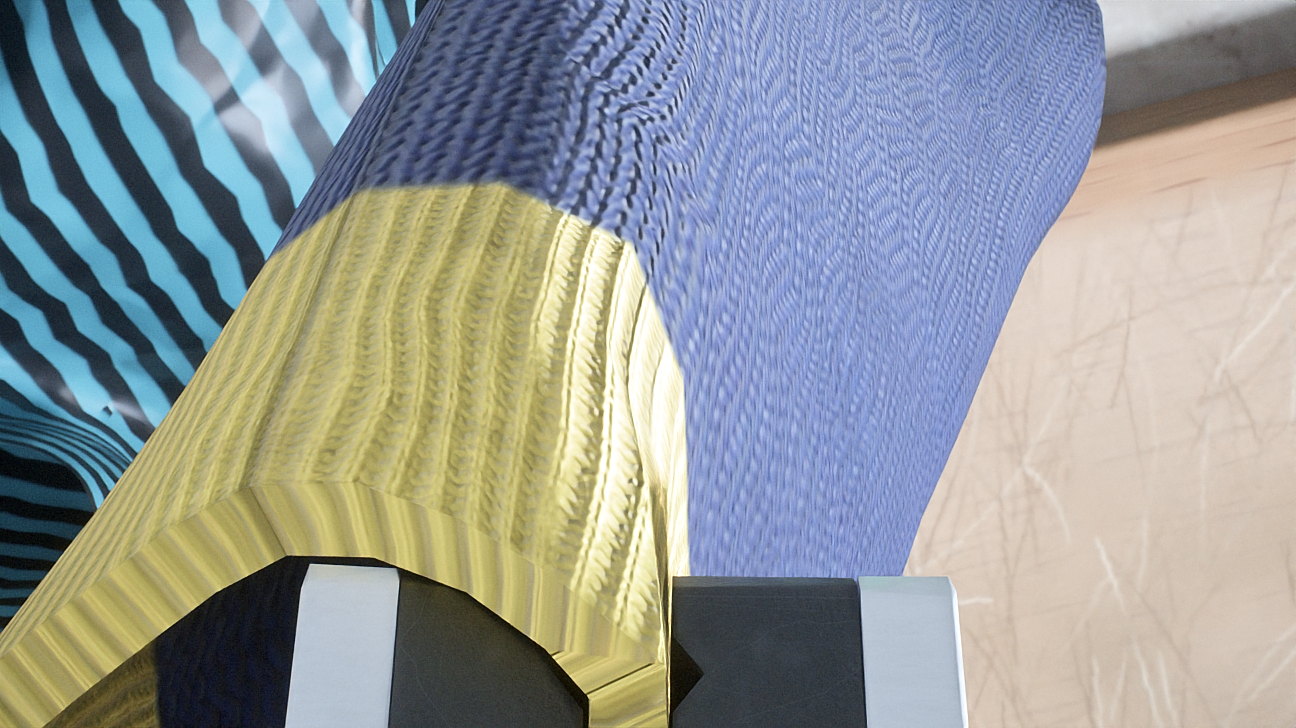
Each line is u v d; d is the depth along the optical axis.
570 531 0.155
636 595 0.153
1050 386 0.559
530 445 0.159
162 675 0.203
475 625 0.157
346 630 0.156
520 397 0.162
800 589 0.159
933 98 0.345
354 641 0.156
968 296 0.330
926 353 0.297
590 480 0.158
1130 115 0.557
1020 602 0.570
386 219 0.177
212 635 0.208
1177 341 0.554
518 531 0.155
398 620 0.157
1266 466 0.559
